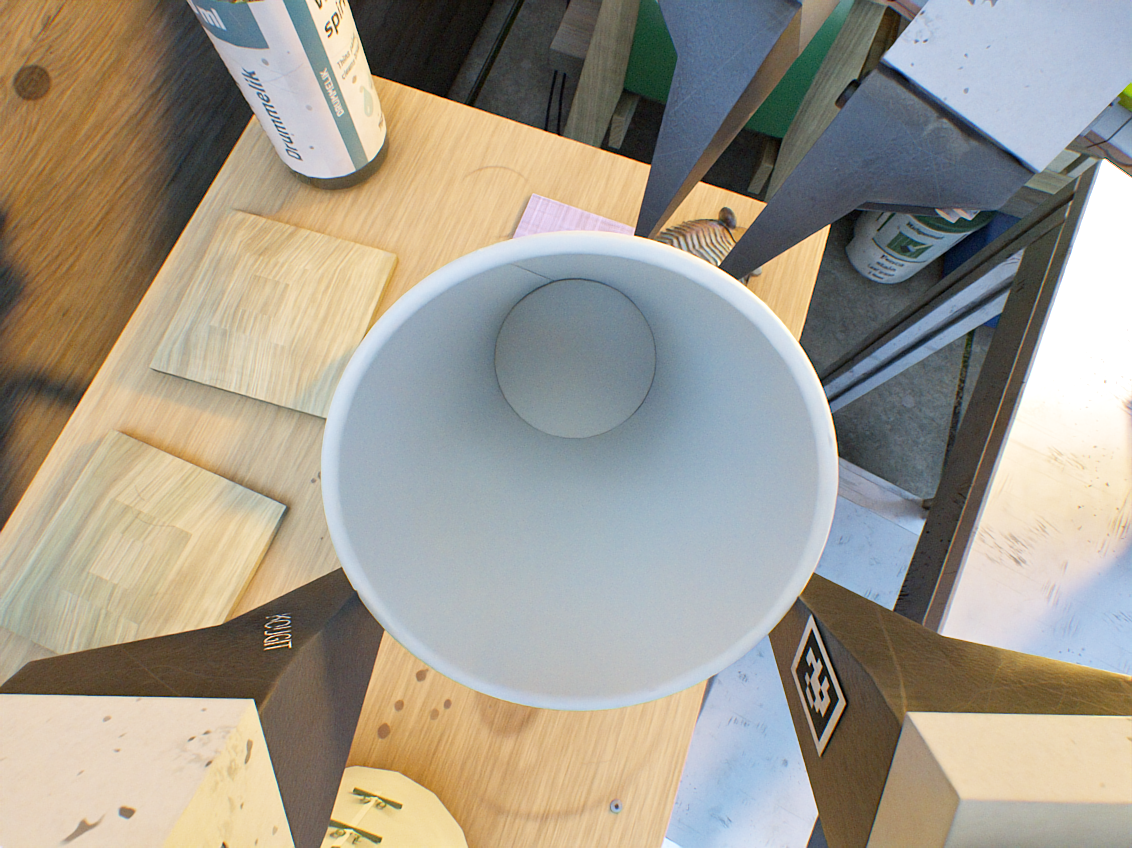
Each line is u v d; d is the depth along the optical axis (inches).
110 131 23.02
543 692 4.60
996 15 4.31
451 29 47.97
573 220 16.38
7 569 13.61
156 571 12.84
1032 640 12.46
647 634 5.03
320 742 3.70
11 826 2.37
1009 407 14.05
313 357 14.52
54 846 2.30
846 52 29.59
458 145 16.99
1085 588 12.78
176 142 26.12
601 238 3.53
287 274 14.75
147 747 2.69
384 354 3.98
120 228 24.90
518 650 4.95
